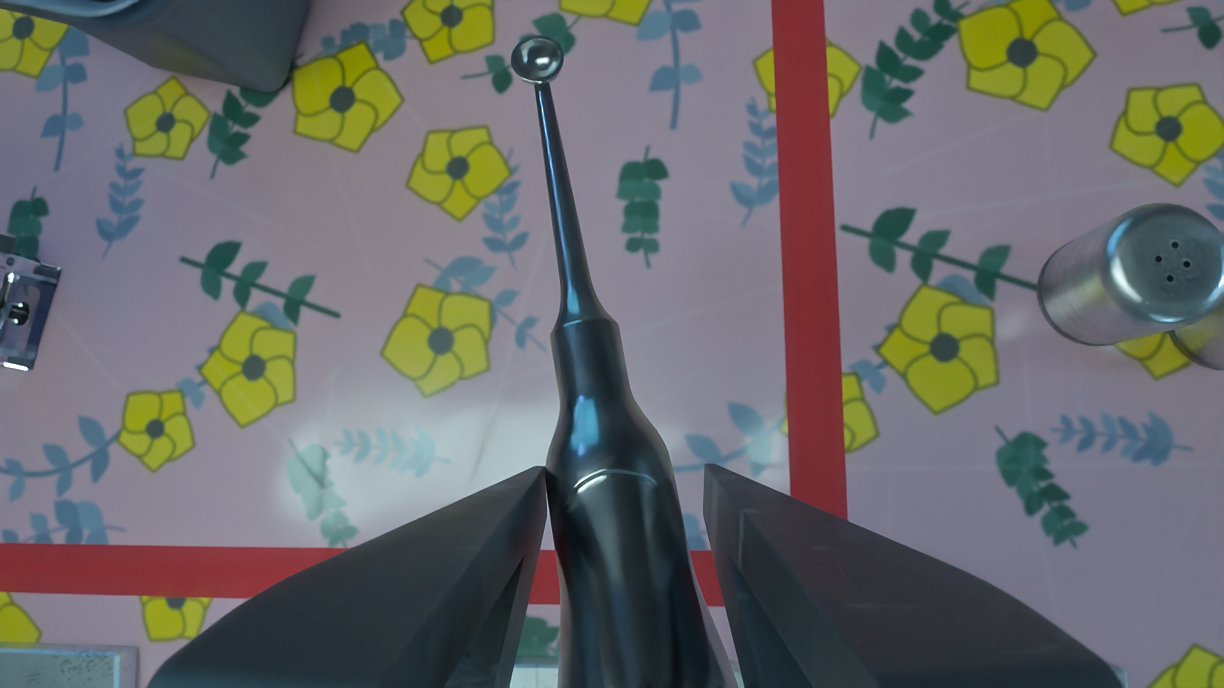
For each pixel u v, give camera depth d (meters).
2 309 0.451
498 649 0.115
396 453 0.435
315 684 0.070
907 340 0.408
